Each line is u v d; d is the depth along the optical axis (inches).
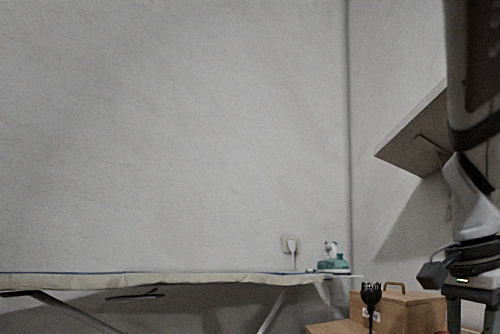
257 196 30.17
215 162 26.41
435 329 18.59
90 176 21.07
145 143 22.59
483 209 7.05
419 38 20.61
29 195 19.35
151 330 27.34
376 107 28.09
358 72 30.25
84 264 22.45
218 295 30.77
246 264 31.83
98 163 21.14
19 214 19.33
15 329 20.99
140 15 20.16
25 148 18.59
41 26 17.48
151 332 27.40
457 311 11.04
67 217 20.95
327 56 30.43
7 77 17.24
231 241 29.83
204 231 27.71
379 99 27.29
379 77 26.57
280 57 27.30
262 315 35.51
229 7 23.42
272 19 25.81
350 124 34.60
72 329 23.24
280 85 28.12
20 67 17.44
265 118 28.17
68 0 17.85
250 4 24.33
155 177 23.73
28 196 19.34
